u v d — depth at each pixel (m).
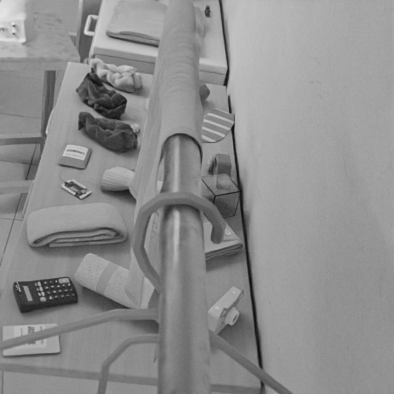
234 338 1.395
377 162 0.926
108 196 1.687
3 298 1.364
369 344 0.871
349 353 0.933
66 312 1.366
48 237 1.493
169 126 0.484
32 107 3.571
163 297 0.357
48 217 1.502
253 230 1.631
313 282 1.128
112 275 1.377
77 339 1.318
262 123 1.693
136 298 0.592
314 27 1.334
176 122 0.483
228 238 1.591
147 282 1.374
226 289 1.505
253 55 1.936
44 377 1.283
